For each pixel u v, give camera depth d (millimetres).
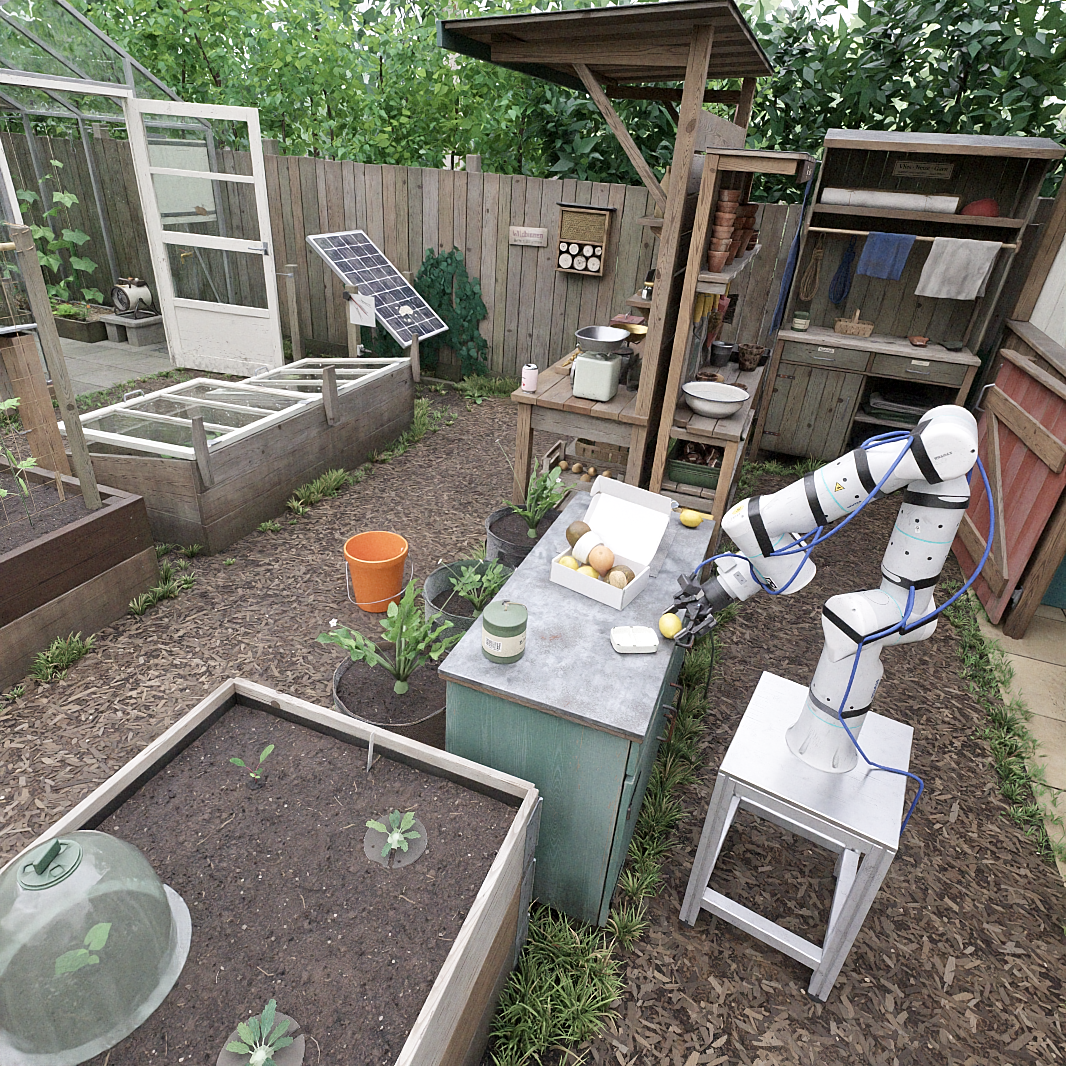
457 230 5315
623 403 2955
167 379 5427
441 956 1196
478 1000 1358
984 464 3512
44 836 1285
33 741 2225
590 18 2211
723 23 2298
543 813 1639
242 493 3335
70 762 2161
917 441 1227
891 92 4527
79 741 2236
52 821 1980
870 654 1424
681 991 1685
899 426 4318
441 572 2506
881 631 1390
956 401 4104
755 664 2799
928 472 1234
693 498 2899
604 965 1673
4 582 2327
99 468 3263
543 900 1779
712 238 2539
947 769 2373
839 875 1830
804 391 4389
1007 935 1870
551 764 1559
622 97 3696
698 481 2931
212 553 3240
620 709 1456
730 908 1725
